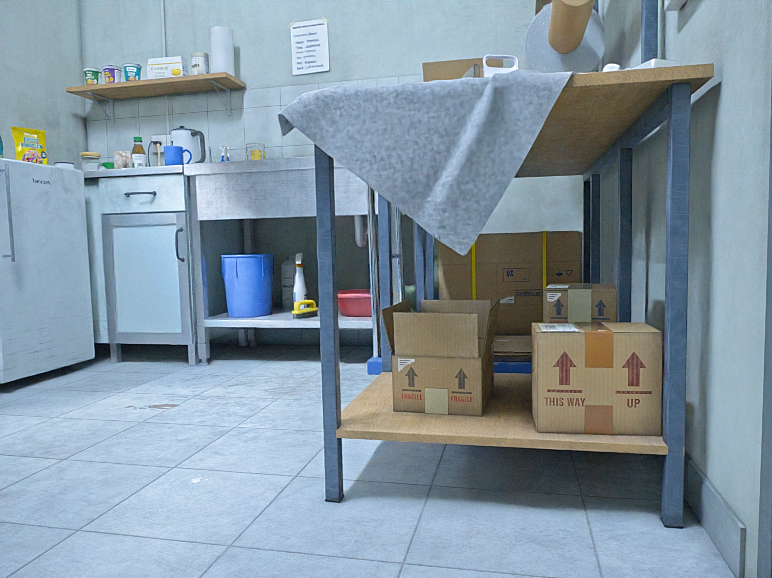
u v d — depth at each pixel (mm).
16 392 2081
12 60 2664
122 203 2486
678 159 956
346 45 2785
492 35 2637
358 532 1017
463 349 1180
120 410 1821
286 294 2777
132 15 3014
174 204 2433
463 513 1080
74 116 3041
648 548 941
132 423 1683
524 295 2174
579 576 868
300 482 1238
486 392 1254
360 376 2220
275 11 2847
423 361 1206
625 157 1436
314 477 1263
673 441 993
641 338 1032
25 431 1627
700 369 1042
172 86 2844
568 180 2617
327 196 1090
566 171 2156
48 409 1849
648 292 1459
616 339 1040
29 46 2758
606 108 1126
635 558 913
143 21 3003
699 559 905
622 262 1458
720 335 937
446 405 1200
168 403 1892
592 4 1420
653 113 1079
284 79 2865
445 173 1020
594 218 2012
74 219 2377
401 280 2083
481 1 2635
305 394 1970
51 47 2890
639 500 1115
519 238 2160
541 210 2653
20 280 2116
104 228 2515
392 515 1078
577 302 1230
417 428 1119
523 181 2660
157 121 3023
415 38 2712
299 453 1412
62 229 2314
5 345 2052
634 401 1043
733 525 859
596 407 1054
